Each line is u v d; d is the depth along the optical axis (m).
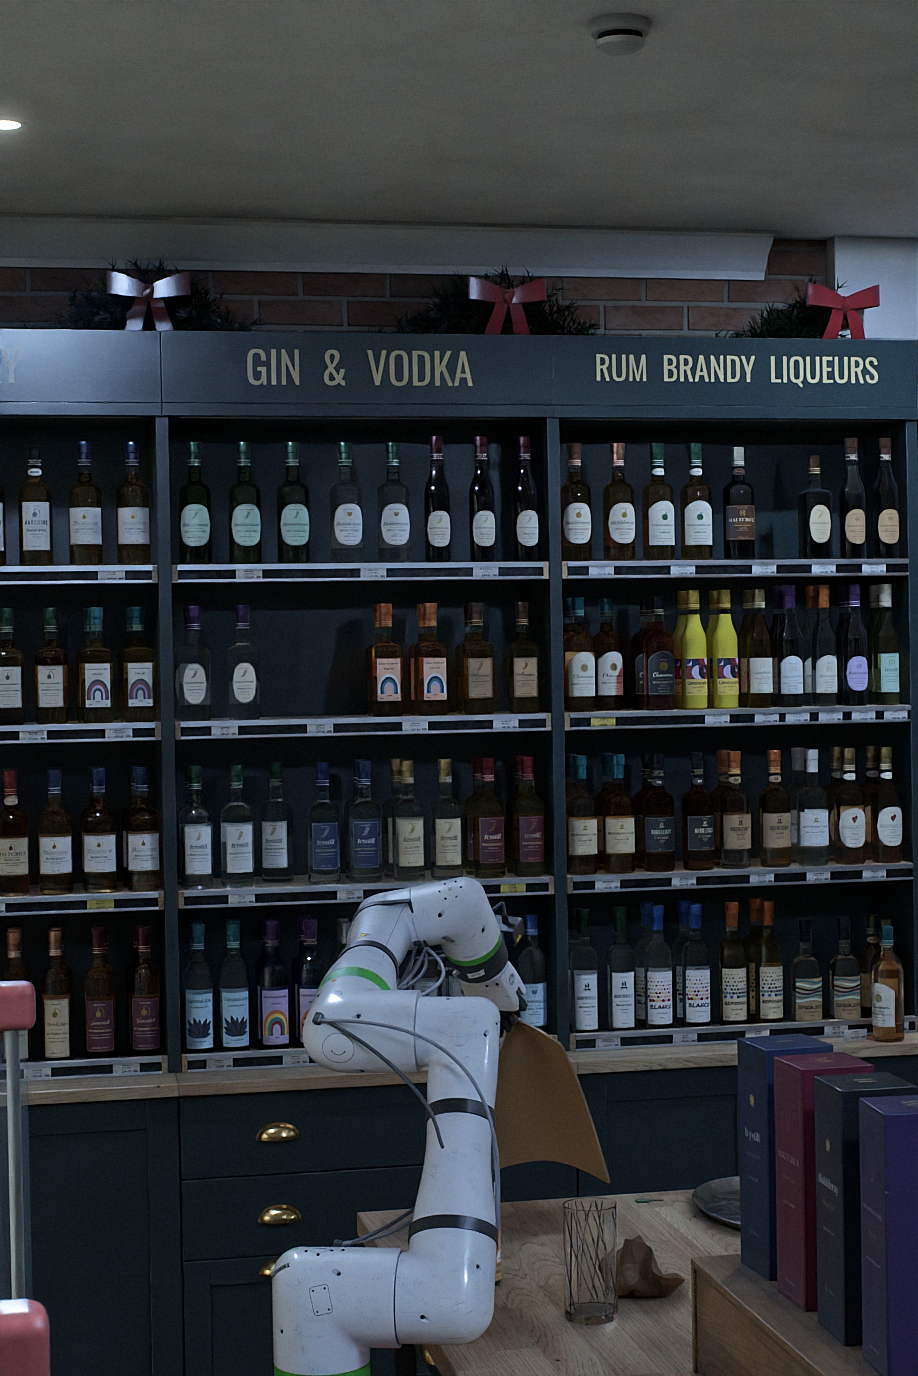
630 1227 3.809
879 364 5.492
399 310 5.573
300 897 5.225
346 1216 5.133
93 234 5.352
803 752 5.603
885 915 5.715
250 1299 5.098
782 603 5.562
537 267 5.624
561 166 4.875
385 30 3.795
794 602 5.495
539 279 5.431
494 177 4.975
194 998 5.194
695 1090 5.301
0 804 5.355
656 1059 5.260
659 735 5.688
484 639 5.593
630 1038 5.387
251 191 5.076
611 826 5.391
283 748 5.493
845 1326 2.626
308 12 3.681
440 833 5.304
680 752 5.700
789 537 5.754
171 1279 5.053
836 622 5.782
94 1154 5.023
